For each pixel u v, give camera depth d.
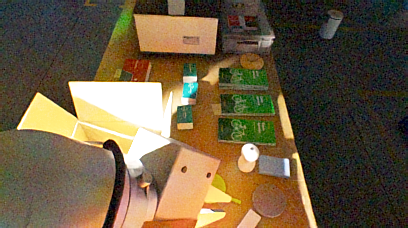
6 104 2.015
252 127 0.926
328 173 1.832
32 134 0.144
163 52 1.140
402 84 2.509
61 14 2.856
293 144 0.909
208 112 0.975
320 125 2.107
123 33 1.253
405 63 2.731
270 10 3.238
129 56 1.148
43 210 0.128
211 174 0.258
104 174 0.164
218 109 0.988
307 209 0.765
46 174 0.134
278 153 0.881
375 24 3.204
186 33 1.063
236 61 1.178
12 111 1.977
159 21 1.018
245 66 1.134
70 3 3.013
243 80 1.057
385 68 2.652
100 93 0.616
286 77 2.452
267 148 0.891
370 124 2.153
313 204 1.679
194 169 0.233
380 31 3.107
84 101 0.623
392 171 1.879
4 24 2.664
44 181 0.132
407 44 2.966
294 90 2.347
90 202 0.150
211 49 1.130
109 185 0.164
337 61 2.669
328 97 2.321
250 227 0.696
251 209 0.753
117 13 2.949
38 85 2.165
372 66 2.658
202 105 0.995
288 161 0.842
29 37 2.560
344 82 2.467
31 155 0.134
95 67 2.354
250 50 1.201
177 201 0.225
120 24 1.300
